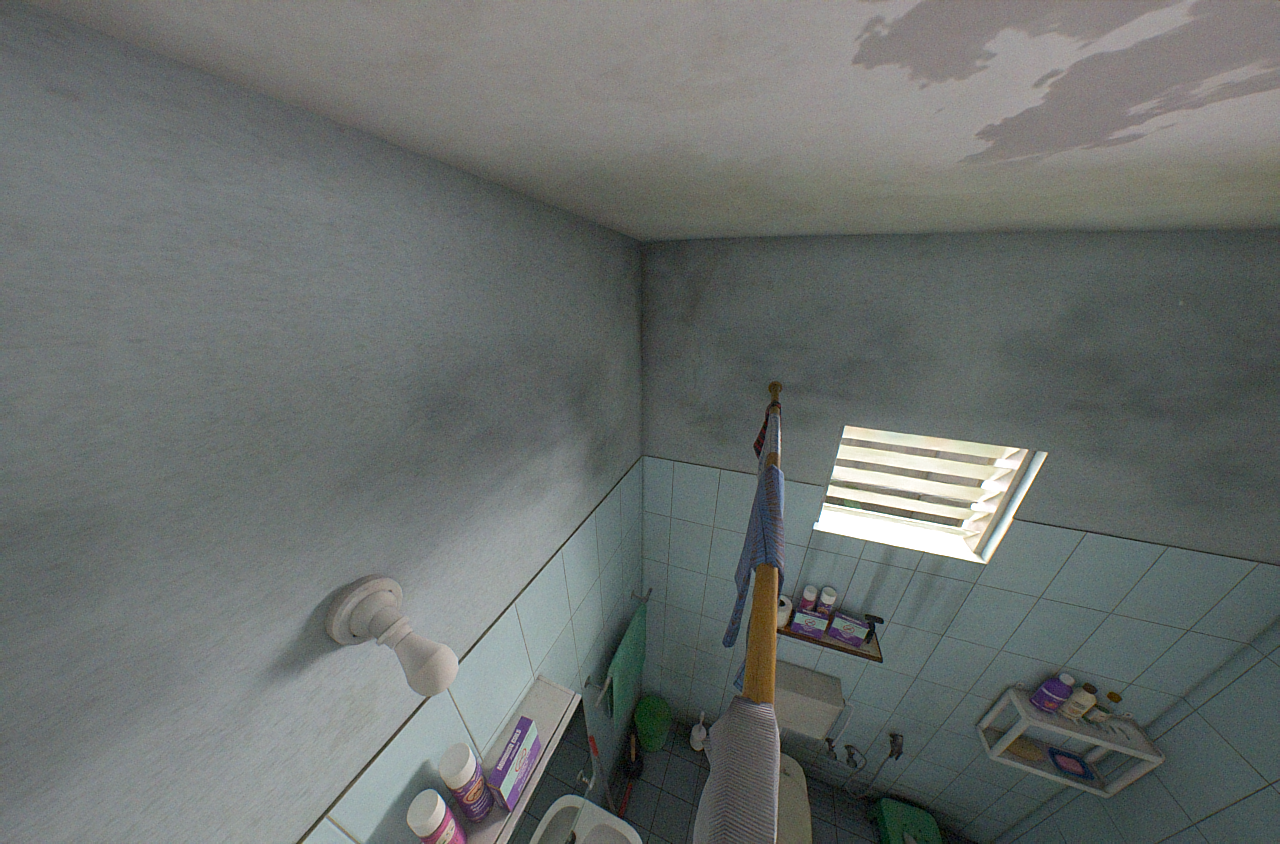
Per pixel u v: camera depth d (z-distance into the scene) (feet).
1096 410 2.741
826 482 4.102
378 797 1.572
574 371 2.828
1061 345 2.680
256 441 1.025
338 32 0.704
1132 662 3.333
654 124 1.162
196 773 0.972
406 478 1.552
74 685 0.750
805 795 5.038
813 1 0.641
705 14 0.683
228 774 1.046
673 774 6.360
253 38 0.704
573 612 3.438
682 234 3.260
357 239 1.201
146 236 0.762
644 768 6.457
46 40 0.602
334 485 1.263
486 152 1.367
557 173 1.634
